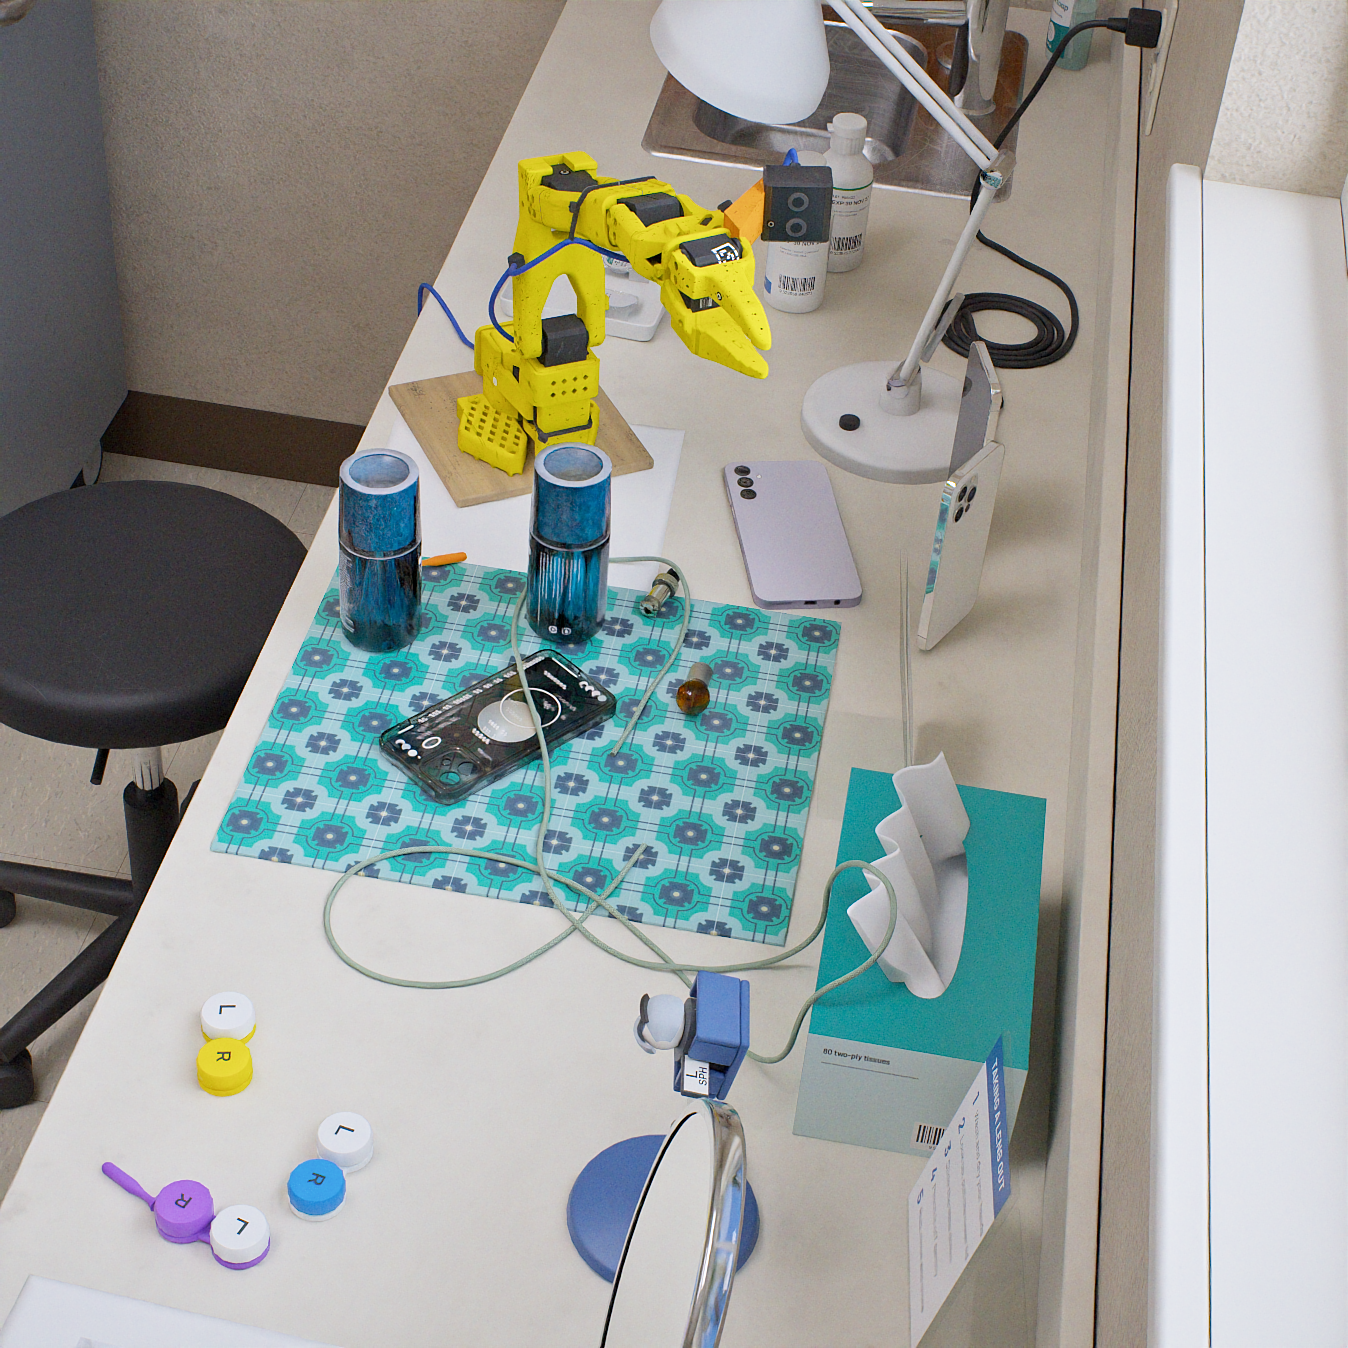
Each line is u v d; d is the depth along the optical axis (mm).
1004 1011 1309
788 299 1990
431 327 1947
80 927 2449
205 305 2908
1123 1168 1154
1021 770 1587
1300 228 1472
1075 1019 1304
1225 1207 898
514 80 2651
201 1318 1226
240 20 2660
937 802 1392
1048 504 1818
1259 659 1148
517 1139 1327
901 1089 1304
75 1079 1338
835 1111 1324
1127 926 1289
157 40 2692
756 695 1622
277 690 1597
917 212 2144
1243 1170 912
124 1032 1366
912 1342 1235
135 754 2199
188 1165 1298
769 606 1695
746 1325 1245
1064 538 1787
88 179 2706
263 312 2901
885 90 2448
